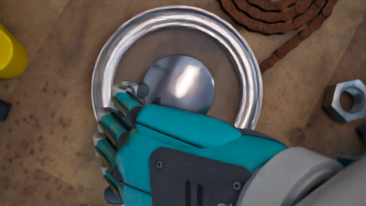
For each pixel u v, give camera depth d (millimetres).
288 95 301
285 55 295
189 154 131
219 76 285
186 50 294
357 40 309
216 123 134
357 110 290
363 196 88
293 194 106
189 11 284
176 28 293
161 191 138
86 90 285
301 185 107
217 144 129
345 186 93
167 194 137
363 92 289
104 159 170
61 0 286
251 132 134
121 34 278
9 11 282
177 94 278
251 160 122
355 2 310
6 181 277
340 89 288
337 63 306
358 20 309
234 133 131
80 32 287
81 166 282
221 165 124
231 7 292
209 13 286
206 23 284
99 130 178
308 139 301
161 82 278
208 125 133
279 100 300
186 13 283
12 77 278
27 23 283
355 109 294
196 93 280
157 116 140
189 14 283
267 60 293
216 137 130
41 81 282
